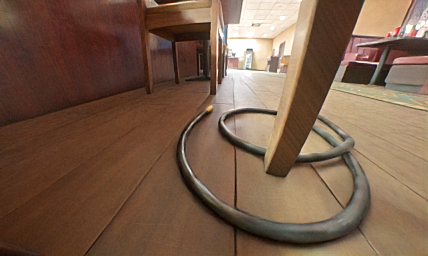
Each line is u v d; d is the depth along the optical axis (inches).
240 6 37.46
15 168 5.59
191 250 3.24
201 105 17.51
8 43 11.08
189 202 4.76
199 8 20.04
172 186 5.47
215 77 22.97
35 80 13.83
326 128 10.78
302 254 3.00
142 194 4.97
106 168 6.23
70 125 11.36
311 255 2.95
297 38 3.48
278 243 3.32
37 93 14.16
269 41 372.65
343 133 8.68
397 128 10.45
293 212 4.19
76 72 18.90
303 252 3.04
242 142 8.08
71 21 16.93
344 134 8.47
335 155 6.08
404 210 3.66
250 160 7.16
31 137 8.87
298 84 3.57
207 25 28.03
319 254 2.94
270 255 3.06
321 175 5.73
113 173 5.94
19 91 12.43
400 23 68.47
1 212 3.53
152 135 9.81
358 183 4.60
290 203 4.54
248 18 225.84
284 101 4.51
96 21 20.87
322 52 2.93
